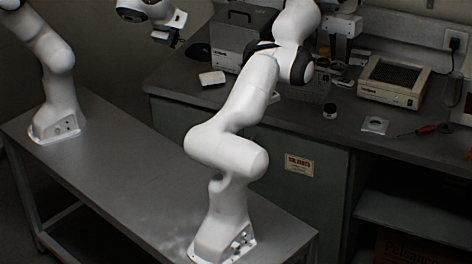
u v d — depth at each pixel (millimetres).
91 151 2451
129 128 2550
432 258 2575
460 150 2165
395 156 2192
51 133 2495
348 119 2312
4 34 3335
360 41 2668
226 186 1893
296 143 2385
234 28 2409
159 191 2274
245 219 2022
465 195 2560
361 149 2240
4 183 3401
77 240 3081
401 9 2518
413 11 2500
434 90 2431
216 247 1981
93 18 3274
